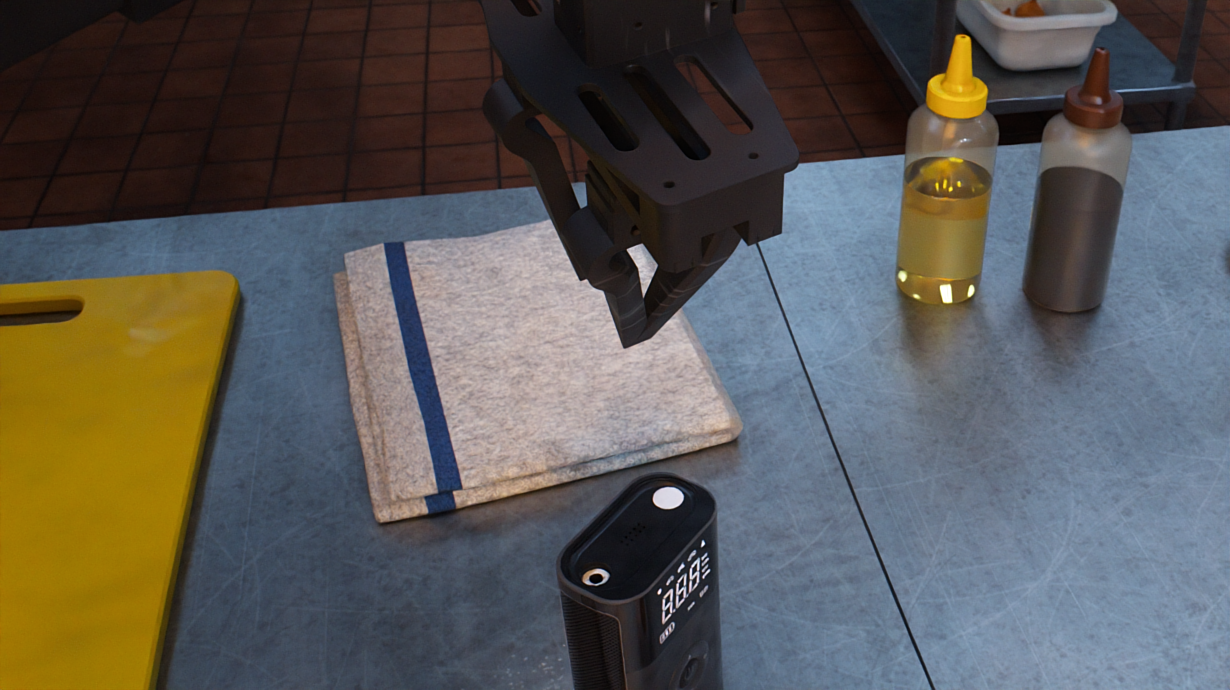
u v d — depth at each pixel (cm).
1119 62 297.7
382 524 67.5
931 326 91.7
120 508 62.8
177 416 69.7
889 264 97.7
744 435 79.0
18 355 71.1
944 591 70.2
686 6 36.6
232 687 56.2
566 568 51.4
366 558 65.2
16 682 52.0
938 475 78.4
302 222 90.9
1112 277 100.3
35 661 53.3
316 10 319.3
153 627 56.8
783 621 66.7
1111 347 92.3
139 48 288.4
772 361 85.7
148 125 259.3
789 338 88.2
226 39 298.7
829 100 313.8
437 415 73.2
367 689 58.0
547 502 71.3
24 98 260.5
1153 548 75.3
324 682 57.8
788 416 81.2
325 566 64.1
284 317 81.2
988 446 81.4
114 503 63.0
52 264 81.2
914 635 67.2
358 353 78.0
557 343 80.7
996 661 66.4
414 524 68.0
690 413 76.9
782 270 95.1
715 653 59.3
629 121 34.2
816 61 331.6
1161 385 89.2
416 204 95.3
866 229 101.5
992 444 81.6
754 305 90.9
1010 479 79.0
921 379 86.3
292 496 67.9
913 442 80.7
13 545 58.8
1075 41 285.5
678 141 36.7
